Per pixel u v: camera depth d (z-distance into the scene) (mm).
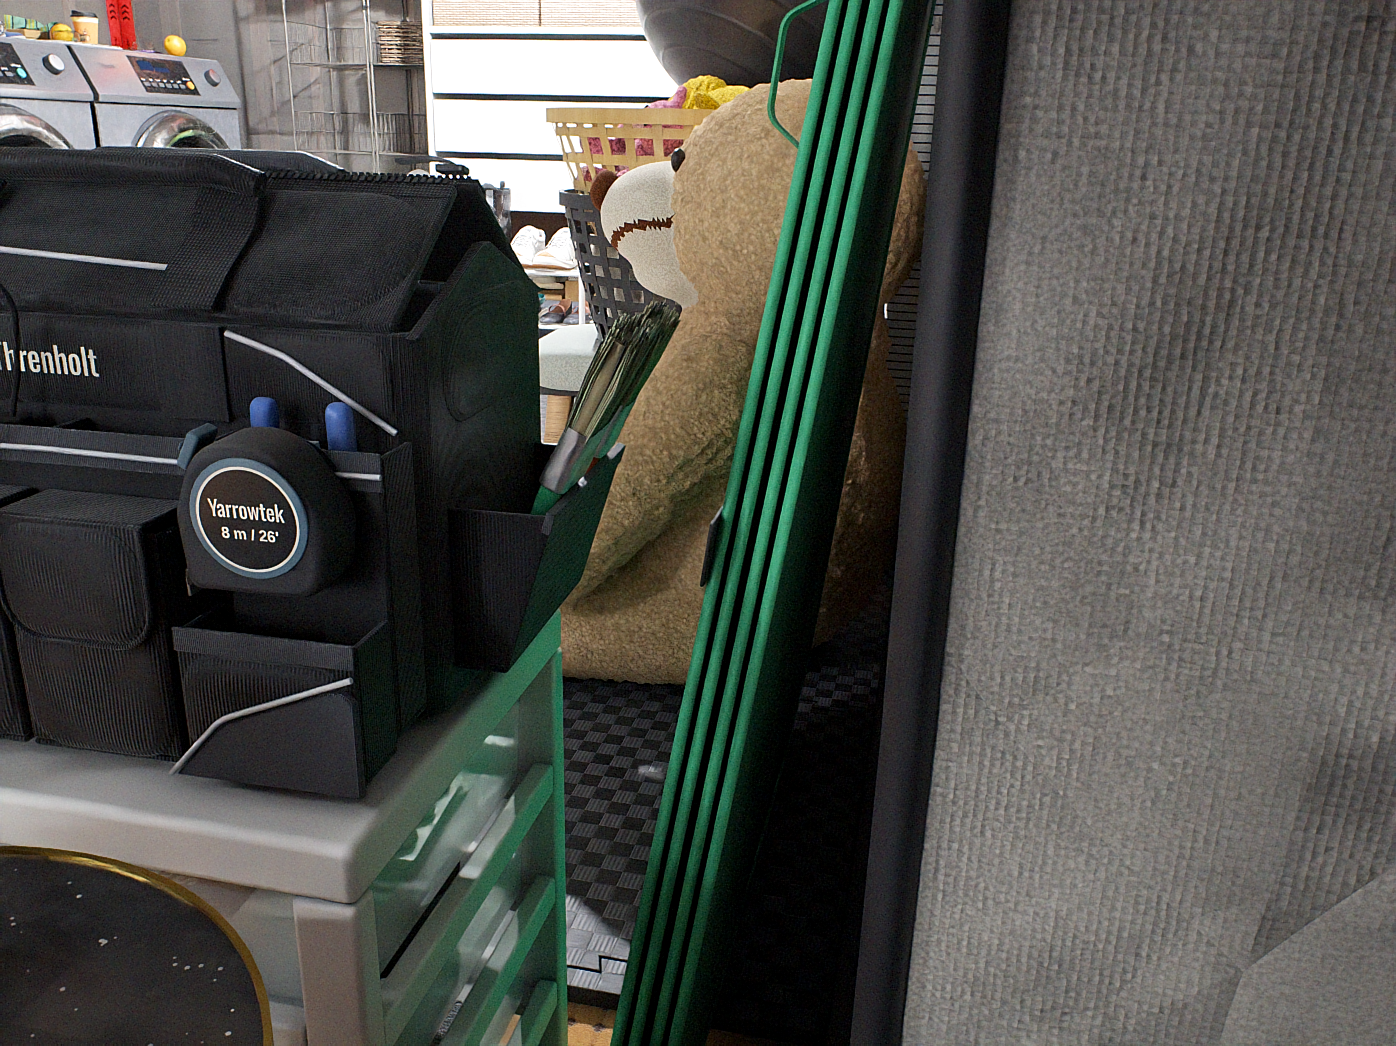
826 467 957
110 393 604
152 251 605
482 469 669
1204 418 134
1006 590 145
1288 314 128
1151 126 125
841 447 1156
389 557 565
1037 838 155
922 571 144
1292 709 141
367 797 579
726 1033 1023
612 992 1042
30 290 600
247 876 555
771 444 705
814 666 1697
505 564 626
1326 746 141
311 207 614
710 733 721
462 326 615
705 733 667
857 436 1492
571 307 3527
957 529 144
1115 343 133
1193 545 139
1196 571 139
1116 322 132
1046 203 130
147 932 446
